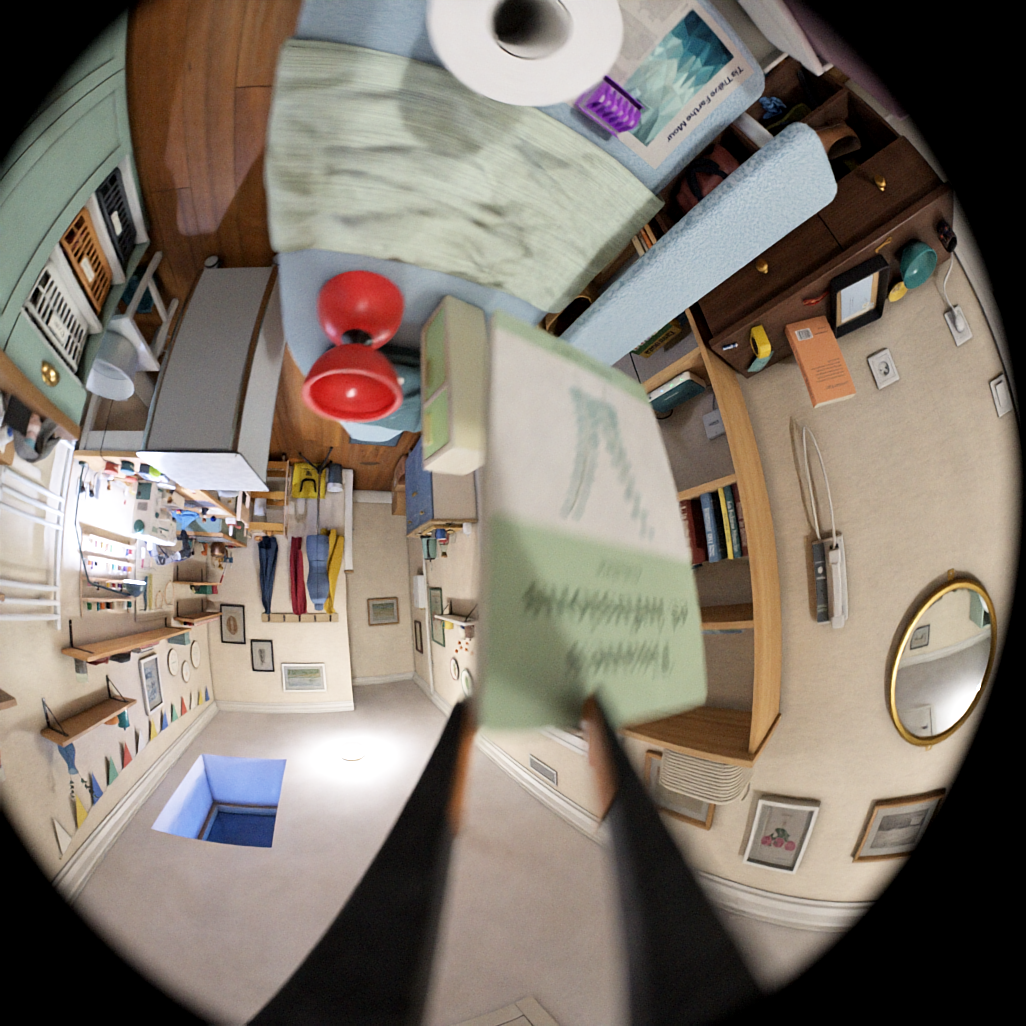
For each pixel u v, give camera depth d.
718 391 0.694
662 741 0.717
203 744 1.719
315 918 0.566
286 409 2.353
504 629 0.098
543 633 0.103
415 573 4.463
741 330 0.579
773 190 0.133
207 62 0.256
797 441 0.646
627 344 0.371
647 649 0.116
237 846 0.834
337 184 0.232
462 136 0.205
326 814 1.334
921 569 0.238
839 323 0.439
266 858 0.834
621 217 0.280
